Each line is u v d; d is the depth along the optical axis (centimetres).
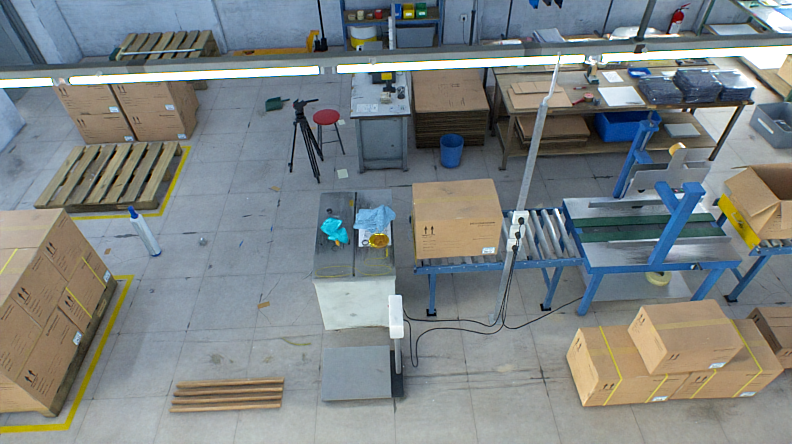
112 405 350.0
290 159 546.1
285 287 420.2
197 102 627.1
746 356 319.9
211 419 340.9
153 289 422.7
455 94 535.3
